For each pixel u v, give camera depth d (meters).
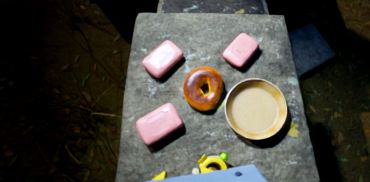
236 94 0.541
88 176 0.870
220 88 0.521
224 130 0.498
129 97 0.468
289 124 0.548
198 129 0.482
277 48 0.650
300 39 1.513
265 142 0.510
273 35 0.669
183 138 0.463
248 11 0.784
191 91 0.495
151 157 0.423
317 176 0.500
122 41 1.229
